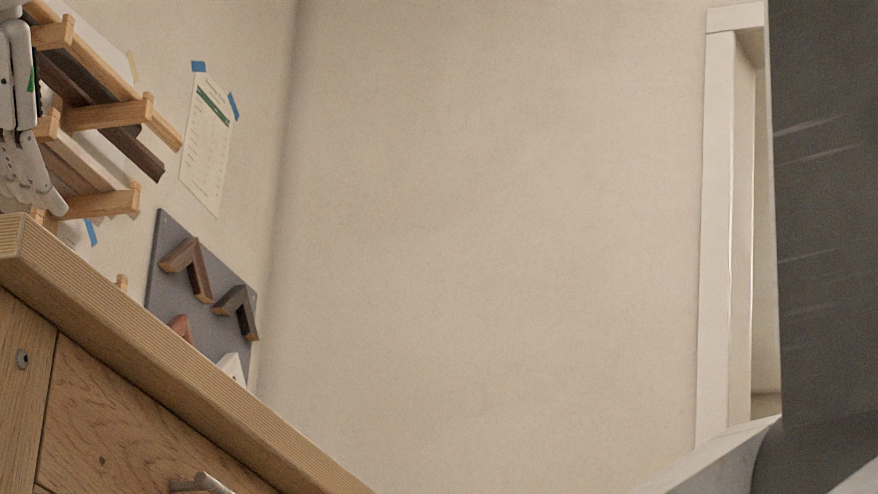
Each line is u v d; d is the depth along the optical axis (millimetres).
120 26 3348
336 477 2120
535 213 3605
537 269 3561
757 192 5016
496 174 3664
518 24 3772
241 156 3692
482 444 3467
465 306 3582
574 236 3561
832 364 1070
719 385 3348
